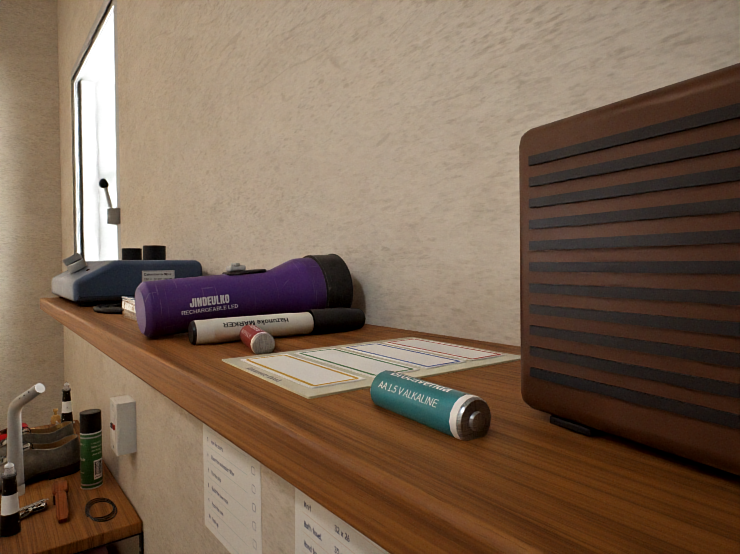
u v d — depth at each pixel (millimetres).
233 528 714
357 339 357
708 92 117
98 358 1525
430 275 393
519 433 157
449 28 372
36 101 2095
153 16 989
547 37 309
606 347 143
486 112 347
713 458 119
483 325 352
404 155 414
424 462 135
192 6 811
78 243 1860
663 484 121
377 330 405
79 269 750
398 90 419
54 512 1165
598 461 135
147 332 360
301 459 158
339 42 485
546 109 310
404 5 411
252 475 660
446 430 155
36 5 2091
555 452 141
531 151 165
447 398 158
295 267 423
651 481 122
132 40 1124
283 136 578
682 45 250
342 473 140
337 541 503
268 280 408
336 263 441
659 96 128
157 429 1020
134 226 1141
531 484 121
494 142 342
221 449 745
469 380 229
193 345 335
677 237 123
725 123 114
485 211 349
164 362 280
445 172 378
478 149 353
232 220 698
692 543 95
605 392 142
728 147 113
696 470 129
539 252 163
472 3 355
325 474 147
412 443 149
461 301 368
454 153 371
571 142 151
